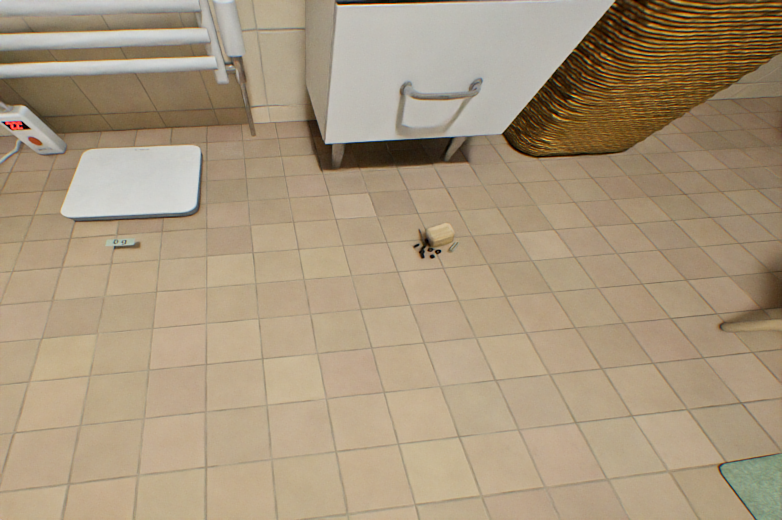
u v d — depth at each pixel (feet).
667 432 1.209
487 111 1.483
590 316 1.461
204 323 1.423
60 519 1.049
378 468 1.135
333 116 1.419
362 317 1.448
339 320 1.435
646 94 1.571
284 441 1.177
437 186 1.900
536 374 1.318
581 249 1.664
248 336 1.390
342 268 1.583
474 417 1.228
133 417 1.213
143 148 1.936
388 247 1.660
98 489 1.092
